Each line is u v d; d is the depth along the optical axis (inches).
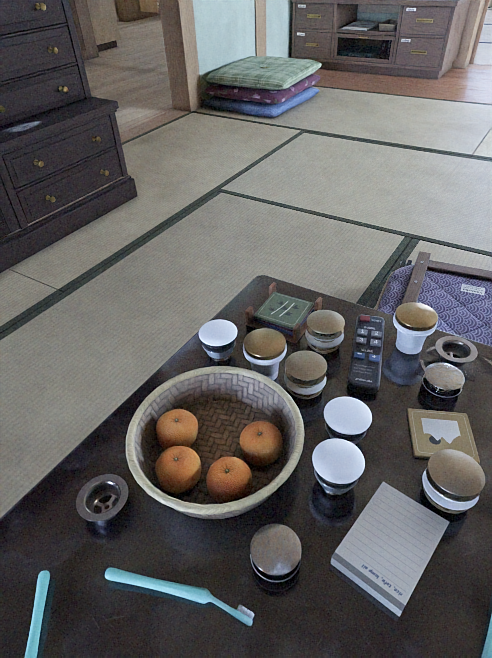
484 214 78.82
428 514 24.88
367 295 63.11
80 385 52.42
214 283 66.52
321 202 84.52
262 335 32.20
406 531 24.24
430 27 135.40
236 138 111.19
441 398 31.68
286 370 31.55
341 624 21.82
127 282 67.44
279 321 36.82
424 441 28.83
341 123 116.47
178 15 114.21
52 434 47.46
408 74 145.76
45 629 22.14
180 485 25.69
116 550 24.72
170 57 121.74
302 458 28.49
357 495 26.56
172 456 26.41
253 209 83.40
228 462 25.93
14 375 53.99
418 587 22.90
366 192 86.89
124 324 60.27
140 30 226.55
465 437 28.97
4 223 69.40
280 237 75.64
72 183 76.74
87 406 50.07
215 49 128.93
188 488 26.09
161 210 84.31
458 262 68.33
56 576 23.87
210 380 31.13
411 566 22.96
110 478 26.63
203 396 31.47
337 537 24.81
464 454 25.52
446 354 33.17
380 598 22.27
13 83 68.85
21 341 58.44
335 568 23.65
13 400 51.11
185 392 30.87
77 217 78.71
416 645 21.14
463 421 29.88
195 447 28.97
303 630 21.68
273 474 27.36
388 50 147.21
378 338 35.19
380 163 96.80
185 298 64.06
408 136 107.81
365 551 23.54
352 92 136.34
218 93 125.36
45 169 72.07
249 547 24.57
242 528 25.34
